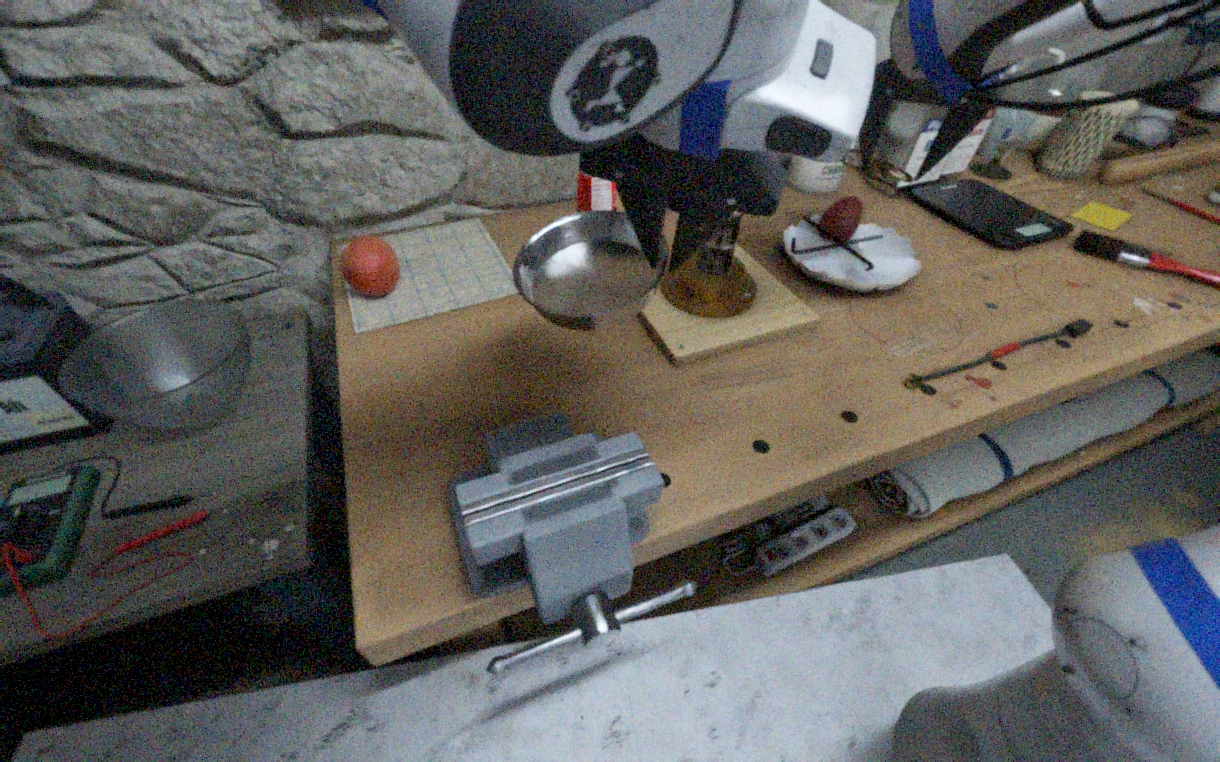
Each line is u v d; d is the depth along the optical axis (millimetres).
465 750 483
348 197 805
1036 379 627
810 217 846
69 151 646
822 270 769
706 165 310
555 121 168
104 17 580
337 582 758
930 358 651
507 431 465
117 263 748
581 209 735
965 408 591
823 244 805
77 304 764
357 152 767
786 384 614
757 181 320
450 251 810
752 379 619
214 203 743
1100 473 1630
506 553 349
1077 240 851
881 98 614
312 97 701
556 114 166
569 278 512
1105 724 244
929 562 1410
